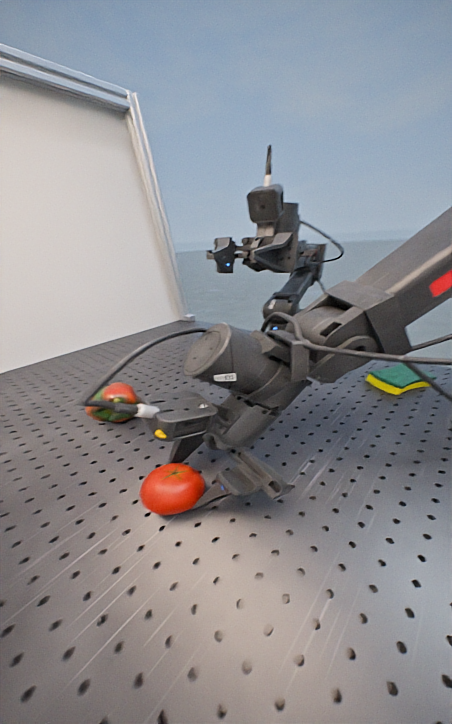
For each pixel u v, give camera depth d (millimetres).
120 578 206
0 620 186
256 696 149
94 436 365
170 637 181
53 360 630
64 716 146
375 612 179
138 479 293
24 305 553
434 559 206
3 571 215
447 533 223
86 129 495
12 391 498
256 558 214
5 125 421
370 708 143
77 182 522
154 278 754
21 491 287
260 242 352
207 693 151
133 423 387
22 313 557
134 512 257
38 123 446
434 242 161
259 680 154
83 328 669
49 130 460
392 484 269
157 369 552
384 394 422
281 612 182
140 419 395
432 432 335
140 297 749
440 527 228
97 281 640
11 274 513
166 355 619
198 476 250
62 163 493
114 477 297
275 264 344
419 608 180
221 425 220
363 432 342
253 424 216
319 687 151
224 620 180
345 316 170
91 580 206
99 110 496
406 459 298
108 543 231
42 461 326
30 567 217
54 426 391
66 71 425
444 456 299
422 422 354
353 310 168
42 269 547
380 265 184
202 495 248
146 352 644
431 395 410
